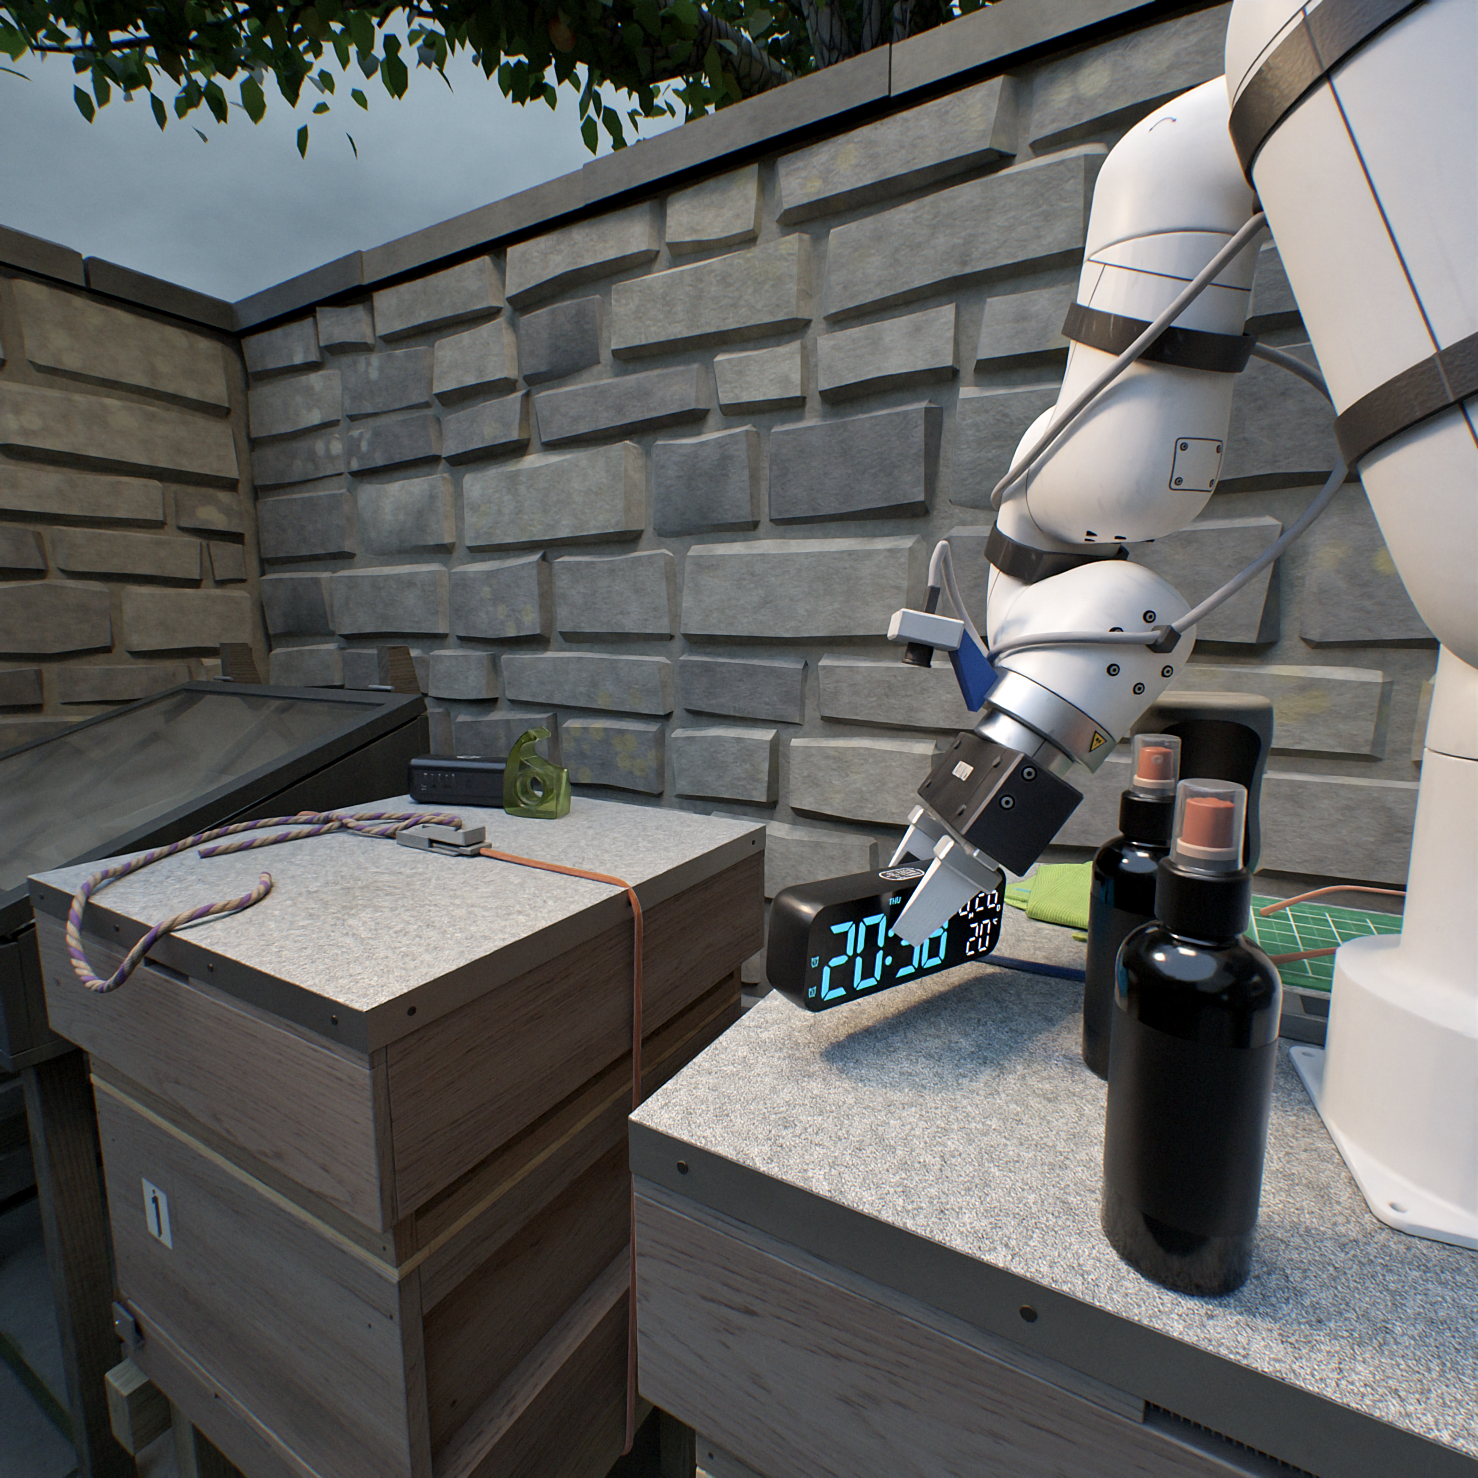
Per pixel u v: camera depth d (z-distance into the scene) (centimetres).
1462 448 21.6
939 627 41.4
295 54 164.7
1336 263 23.5
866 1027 43.4
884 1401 30.4
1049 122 86.2
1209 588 82.5
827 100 96.3
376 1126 46.6
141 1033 61.8
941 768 48.6
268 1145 53.4
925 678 100.1
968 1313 28.0
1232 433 80.2
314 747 107.4
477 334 132.6
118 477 152.3
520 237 139.6
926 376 96.2
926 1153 33.0
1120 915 36.6
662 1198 35.2
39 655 143.7
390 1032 46.9
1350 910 60.6
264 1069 52.4
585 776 131.8
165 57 159.3
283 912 61.0
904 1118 35.3
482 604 139.4
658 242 113.9
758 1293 33.0
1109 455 37.4
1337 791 79.8
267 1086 52.5
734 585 112.7
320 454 159.4
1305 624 80.5
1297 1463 23.2
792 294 102.8
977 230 90.6
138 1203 71.6
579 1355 68.5
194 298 159.6
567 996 60.9
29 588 140.9
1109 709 39.4
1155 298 35.7
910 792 102.3
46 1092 86.5
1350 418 23.9
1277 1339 24.3
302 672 170.9
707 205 108.3
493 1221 58.3
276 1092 51.9
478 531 138.6
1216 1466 24.4
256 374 167.2
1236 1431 23.9
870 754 105.0
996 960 51.0
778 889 115.8
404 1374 52.1
